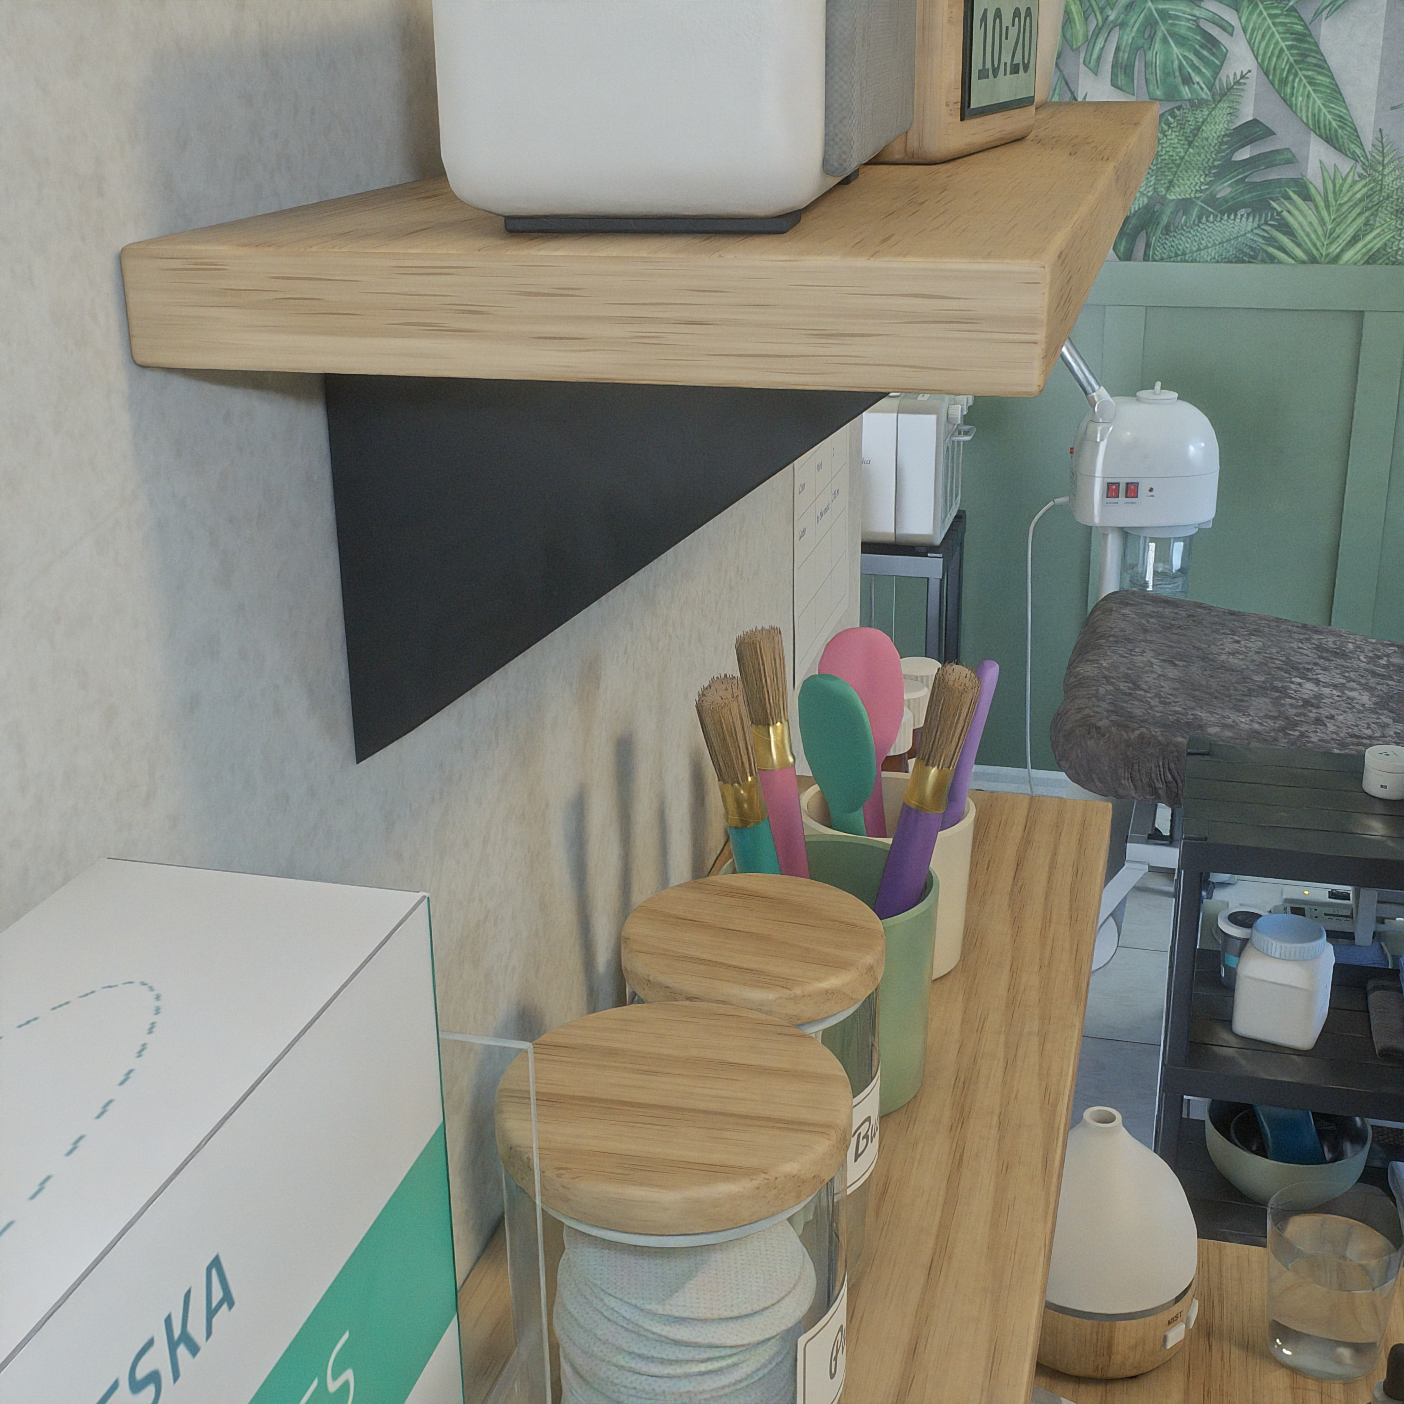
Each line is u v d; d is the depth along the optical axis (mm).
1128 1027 3078
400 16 442
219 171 367
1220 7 3396
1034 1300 534
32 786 322
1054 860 808
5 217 303
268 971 283
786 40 307
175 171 352
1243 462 3659
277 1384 265
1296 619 3735
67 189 319
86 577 333
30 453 314
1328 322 3530
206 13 358
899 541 3103
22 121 305
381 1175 297
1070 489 3348
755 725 632
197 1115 246
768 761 631
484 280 316
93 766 340
